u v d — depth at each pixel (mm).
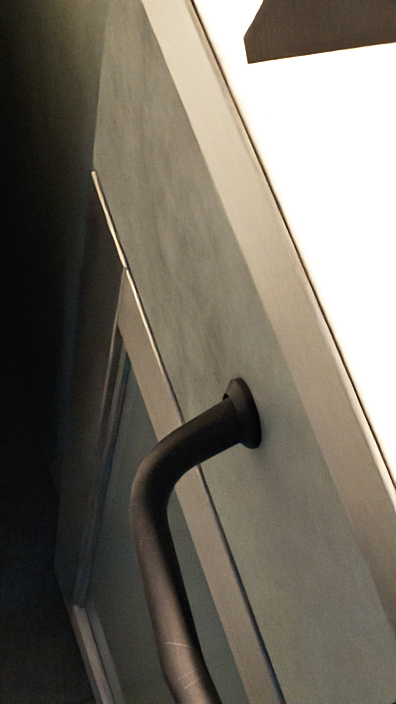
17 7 677
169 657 326
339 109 281
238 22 288
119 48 407
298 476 334
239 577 429
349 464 259
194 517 465
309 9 57
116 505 675
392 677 301
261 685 429
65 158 645
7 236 930
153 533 340
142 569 338
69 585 911
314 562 339
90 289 553
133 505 345
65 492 802
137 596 683
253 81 281
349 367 254
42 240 778
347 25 53
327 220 267
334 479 270
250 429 356
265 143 274
